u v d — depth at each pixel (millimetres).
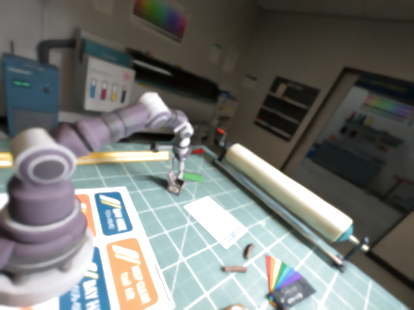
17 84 1838
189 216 668
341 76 2780
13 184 269
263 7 3412
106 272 416
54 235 306
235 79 4028
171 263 490
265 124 3391
